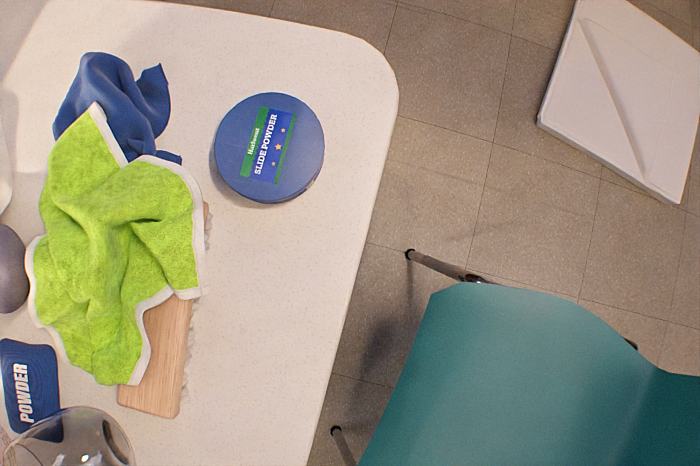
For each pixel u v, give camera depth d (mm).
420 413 678
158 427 389
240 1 1179
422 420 676
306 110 380
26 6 414
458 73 1169
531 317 678
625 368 681
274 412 391
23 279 361
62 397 390
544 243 1143
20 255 363
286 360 394
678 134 1117
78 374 391
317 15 1177
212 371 393
